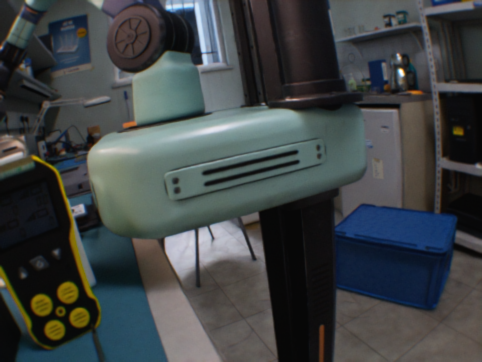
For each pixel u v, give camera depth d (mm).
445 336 963
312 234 408
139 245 344
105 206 234
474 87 1187
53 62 2263
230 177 232
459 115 1342
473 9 1110
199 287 1752
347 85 2698
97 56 2652
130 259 307
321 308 445
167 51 315
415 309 1193
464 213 1501
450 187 1885
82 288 190
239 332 1327
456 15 1310
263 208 254
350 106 266
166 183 216
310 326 446
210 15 4814
